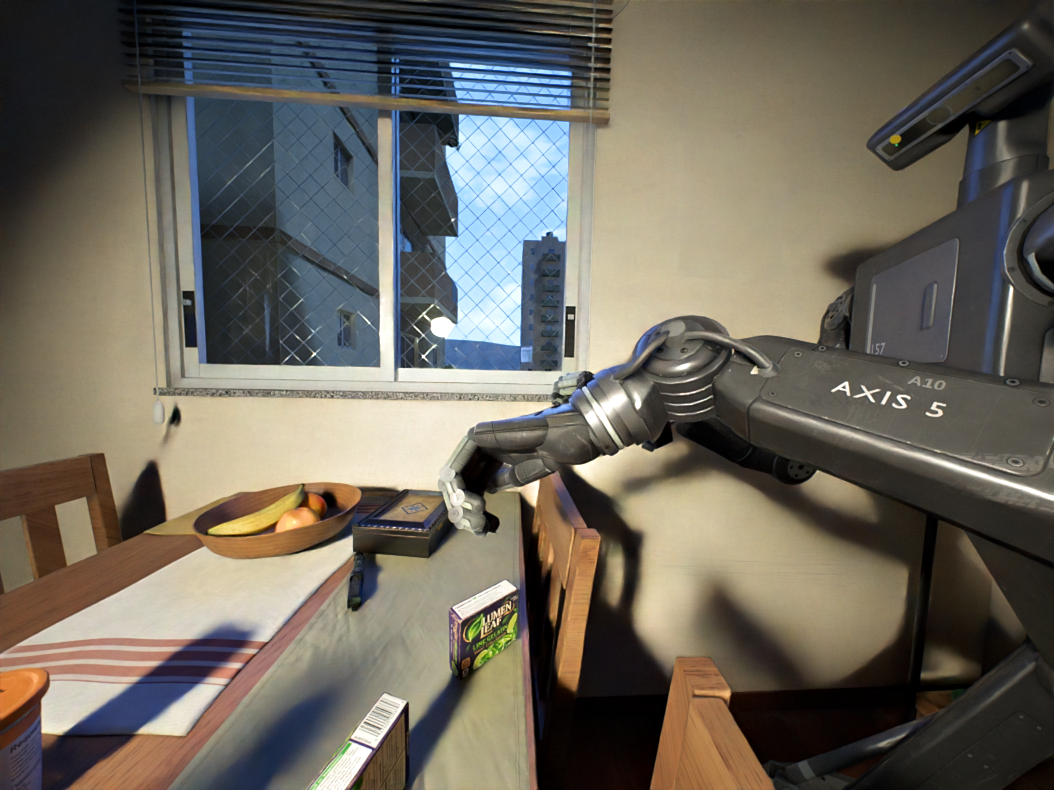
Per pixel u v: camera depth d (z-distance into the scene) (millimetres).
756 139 953
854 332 560
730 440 657
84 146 856
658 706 1060
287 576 548
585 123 947
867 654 1096
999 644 1085
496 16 897
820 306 1000
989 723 521
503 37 927
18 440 899
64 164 857
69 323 885
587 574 423
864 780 599
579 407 242
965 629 1111
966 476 132
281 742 304
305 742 305
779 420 179
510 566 590
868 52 953
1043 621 444
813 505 1046
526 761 294
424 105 857
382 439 954
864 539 1065
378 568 575
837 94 957
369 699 346
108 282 883
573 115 879
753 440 212
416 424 957
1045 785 776
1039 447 125
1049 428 127
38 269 871
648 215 951
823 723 1051
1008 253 315
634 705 1055
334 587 524
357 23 850
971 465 132
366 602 490
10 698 249
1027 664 505
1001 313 322
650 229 955
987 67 357
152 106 862
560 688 432
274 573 555
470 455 259
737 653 1069
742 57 934
